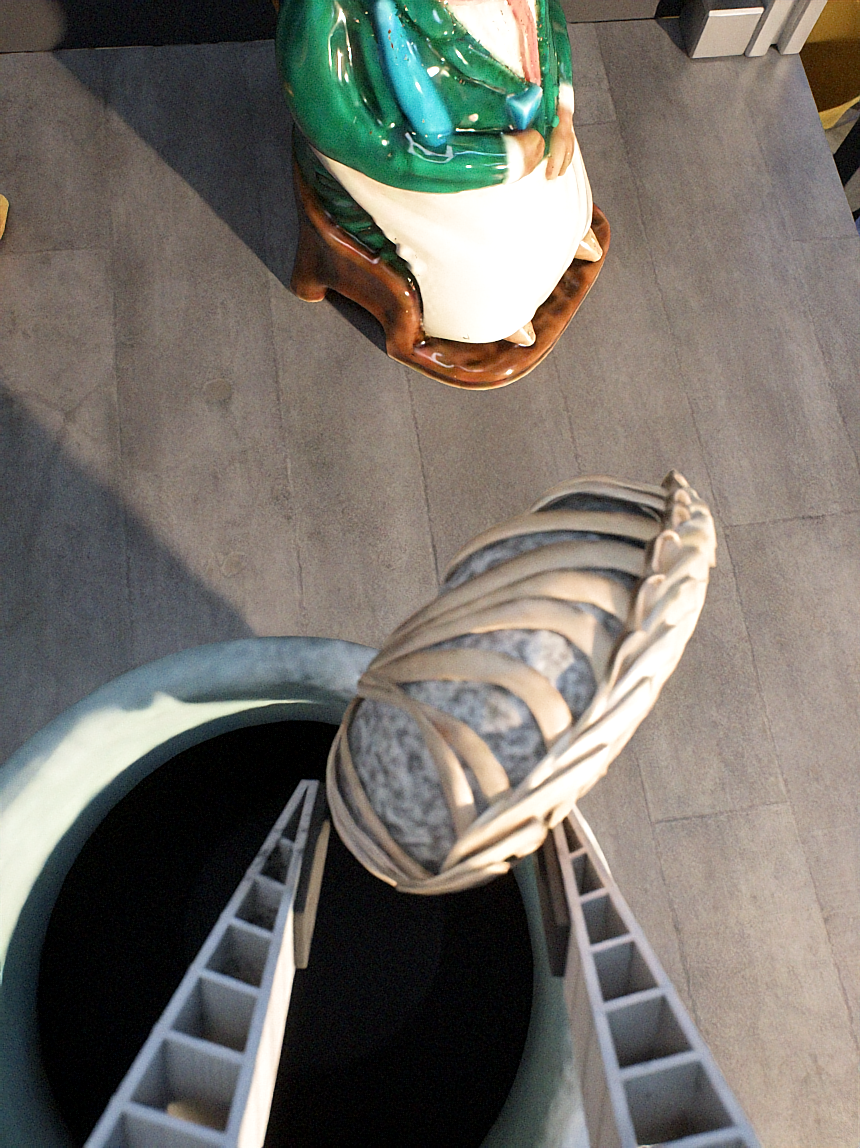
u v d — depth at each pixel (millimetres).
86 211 412
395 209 330
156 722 179
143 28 433
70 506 369
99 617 355
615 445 393
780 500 390
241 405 387
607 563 118
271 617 360
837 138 1386
